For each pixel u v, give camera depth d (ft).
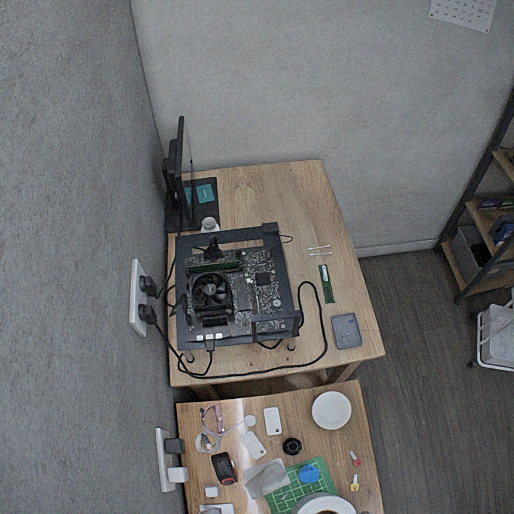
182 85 3.294
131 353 2.093
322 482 2.492
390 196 5.292
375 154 4.496
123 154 2.366
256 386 4.928
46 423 0.948
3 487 0.583
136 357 2.180
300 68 3.303
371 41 3.033
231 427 2.801
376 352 2.990
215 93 3.451
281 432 2.772
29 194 1.072
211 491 2.340
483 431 4.625
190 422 2.820
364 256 6.654
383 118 3.969
